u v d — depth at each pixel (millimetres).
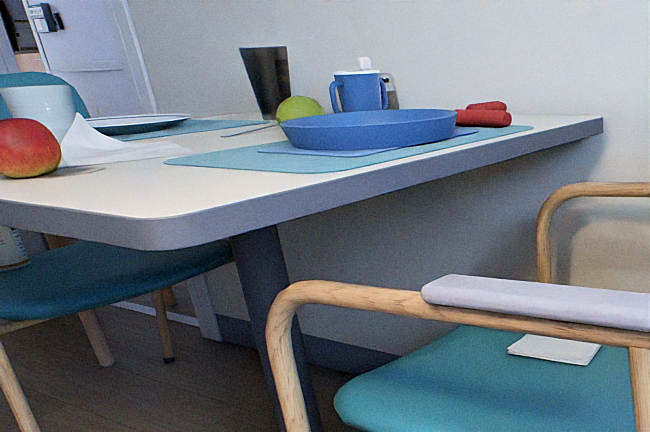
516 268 1400
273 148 833
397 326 1648
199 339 2074
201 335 2104
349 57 1403
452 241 1457
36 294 1179
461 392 784
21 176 700
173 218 503
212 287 1979
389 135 787
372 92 1109
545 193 1296
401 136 795
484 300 500
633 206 1215
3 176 728
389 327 1664
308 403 1196
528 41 1193
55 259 1433
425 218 1470
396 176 702
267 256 1076
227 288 1943
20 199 591
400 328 1645
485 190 1363
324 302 619
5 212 599
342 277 1679
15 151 680
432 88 1331
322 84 1468
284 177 650
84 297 1199
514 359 874
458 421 712
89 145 908
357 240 1601
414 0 1275
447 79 1306
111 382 1812
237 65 1575
